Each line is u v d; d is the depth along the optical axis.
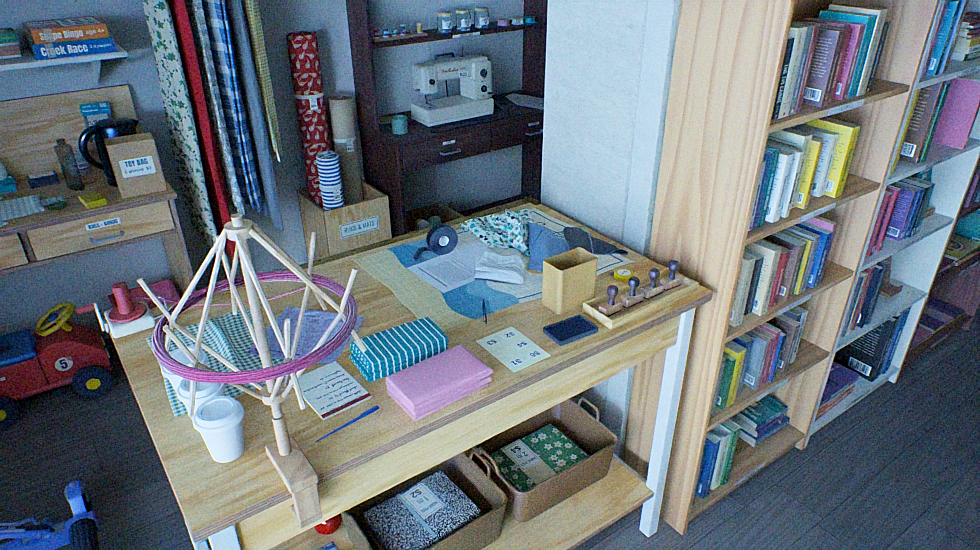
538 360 1.446
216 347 1.484
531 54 3.752
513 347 1.487
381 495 1.925
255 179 2.772
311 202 3.198
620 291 1.667
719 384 1.924
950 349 3.023
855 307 2.282
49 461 2.423
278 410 1.130
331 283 1.135
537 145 3.947
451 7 3.441
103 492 2.298
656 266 1.812
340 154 3.256
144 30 2.691
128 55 2.694
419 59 3.454
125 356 1.458
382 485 1.323
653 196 1.836
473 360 1.375
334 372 1.401
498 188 4.118
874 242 2.159
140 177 2.462
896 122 1.875
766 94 1.462
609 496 2.016
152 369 1.419
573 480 1.969
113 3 2.595
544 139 2.125
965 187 2.383
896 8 1.792
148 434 2.544
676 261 1.674
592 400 2.329
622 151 1.863
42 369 2.602
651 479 2.023
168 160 2.941
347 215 3.174
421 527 1.799
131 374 1.404
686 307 1.652
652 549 2.101
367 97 3.216
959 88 2.166
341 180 3.149
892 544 2.118
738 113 1.532
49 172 2.620
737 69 1.502
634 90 1.763
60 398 2.725
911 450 2.475
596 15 1.795
